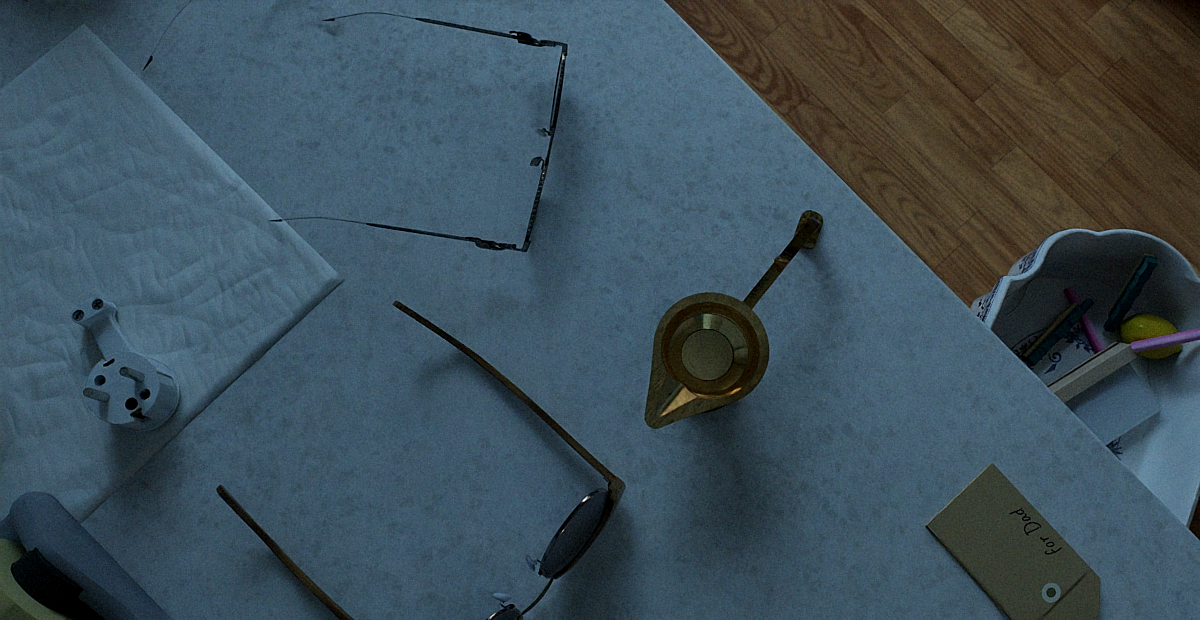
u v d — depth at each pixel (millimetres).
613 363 534
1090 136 1390
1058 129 1391
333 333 533
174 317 532
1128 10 1441
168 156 554
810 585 509
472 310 539
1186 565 517
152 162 553
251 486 512
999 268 1339
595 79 574
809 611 506
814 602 507
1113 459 530
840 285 549
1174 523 522
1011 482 525
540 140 564
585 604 503
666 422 478
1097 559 517
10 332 528
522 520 512
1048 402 536
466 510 513
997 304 1178
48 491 508
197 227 545
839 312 545
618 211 555
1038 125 1392
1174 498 1160
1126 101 1405
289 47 573
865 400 533
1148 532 521
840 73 1402
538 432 524
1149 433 1255
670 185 560
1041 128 1391
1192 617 511
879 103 1393
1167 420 1249
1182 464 1177
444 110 567
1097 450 531
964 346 542
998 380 538
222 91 565
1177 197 1372
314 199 551
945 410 533
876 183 1363
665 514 515
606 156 563
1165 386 1263
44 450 513
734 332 500
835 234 556
